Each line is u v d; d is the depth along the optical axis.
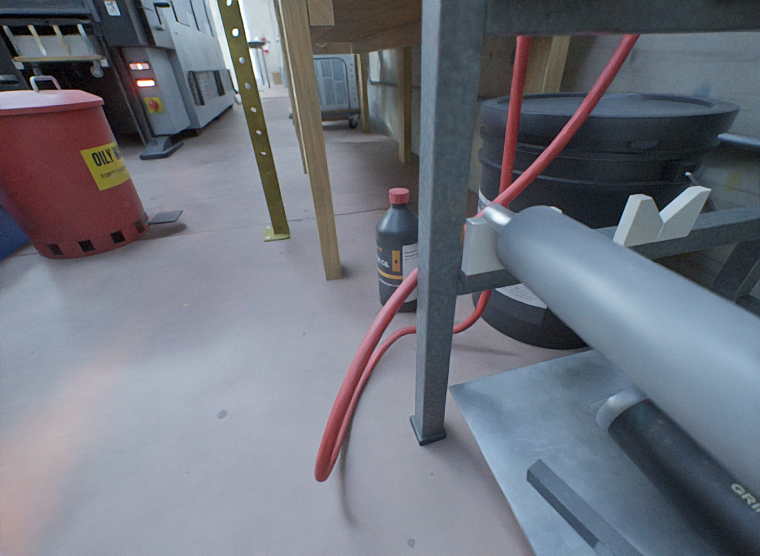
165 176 1.557
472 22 0.197
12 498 0.391
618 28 0.220
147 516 0.372
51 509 0.380
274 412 0.478
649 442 0.275
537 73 0.666
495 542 0.342
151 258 0.881
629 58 0.610
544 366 0.402
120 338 0.621
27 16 1.641
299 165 1.656
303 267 0.819
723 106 0.387
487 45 1.017
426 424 0.415
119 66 1.775
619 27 0.220
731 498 0.232
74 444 0.446
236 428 0.459
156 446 0.440
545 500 0.281
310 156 0.612
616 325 0.162
